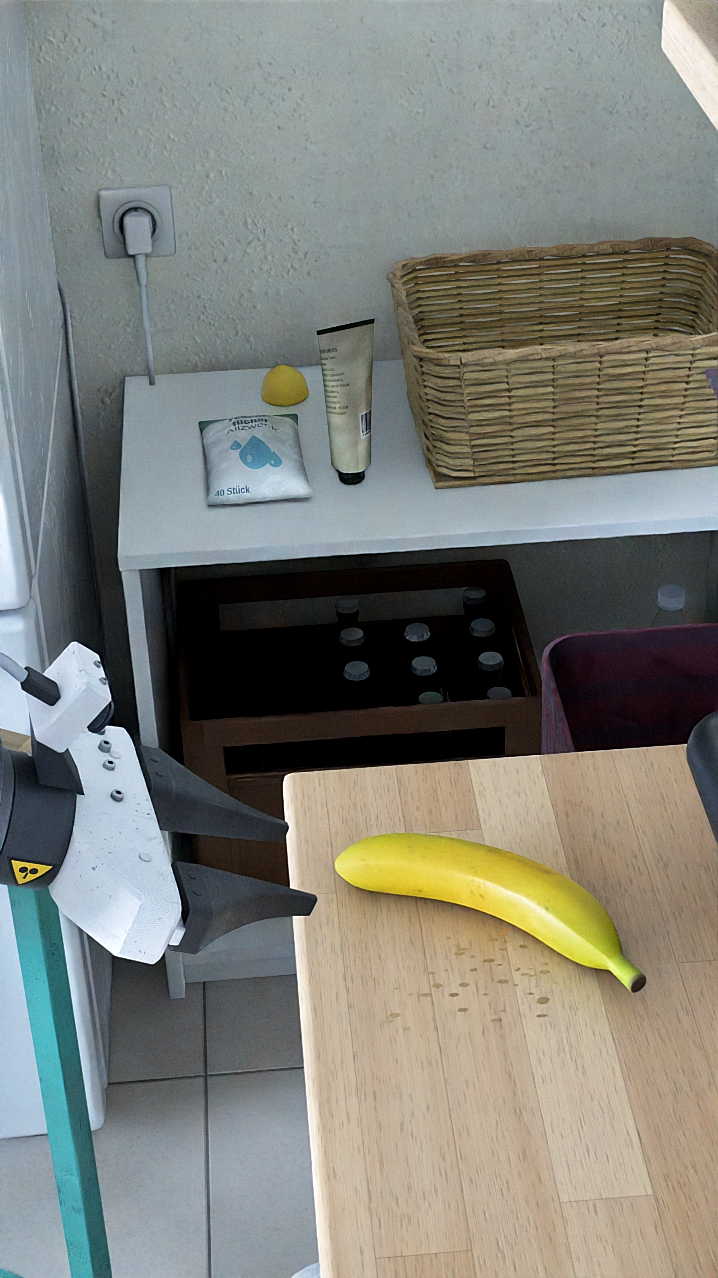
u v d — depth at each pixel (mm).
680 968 1010
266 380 2229
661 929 1035
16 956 1942
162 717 2232
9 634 1740
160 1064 2219
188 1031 2261
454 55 2153
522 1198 890
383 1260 864
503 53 2156
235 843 2253
